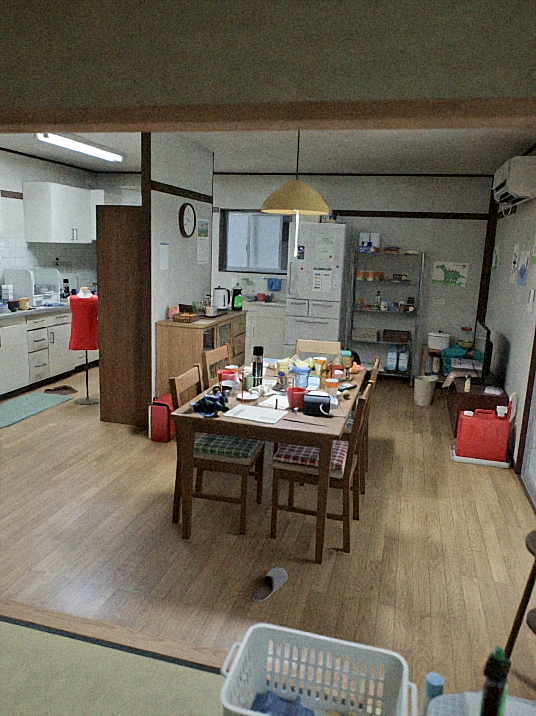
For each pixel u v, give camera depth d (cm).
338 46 150.9
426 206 619.5
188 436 272.9
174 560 266.5
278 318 644.7
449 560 276.4
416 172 602.8
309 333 609.7
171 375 440.6
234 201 675.5
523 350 402.9
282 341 646.2
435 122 151.9
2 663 198.2
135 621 222.8
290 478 281.0
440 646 215.9
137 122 169.0
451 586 255.0
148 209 411.3
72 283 686.6
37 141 505.2
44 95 176.1
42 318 548.0
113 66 168.4
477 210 606.6
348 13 148.7
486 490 360.1
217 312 504.1
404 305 612.1
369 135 417.1
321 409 269.0
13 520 297.5
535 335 368.8
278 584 246.9
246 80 159.0
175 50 162.6
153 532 291.3
